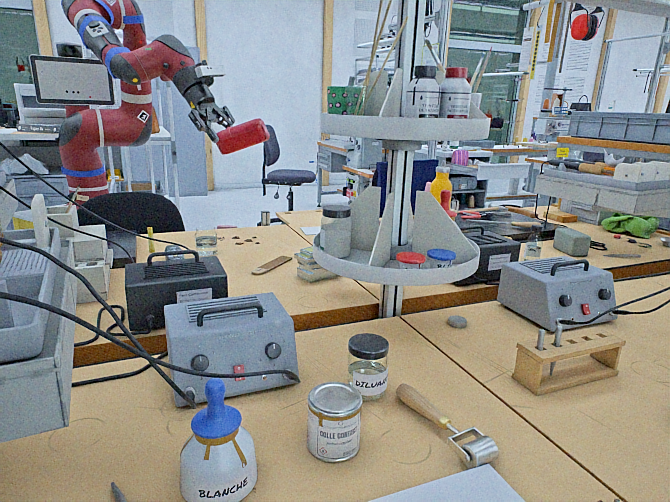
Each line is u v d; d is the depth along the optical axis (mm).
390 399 772
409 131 824
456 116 858
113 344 930
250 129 1332
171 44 1339
